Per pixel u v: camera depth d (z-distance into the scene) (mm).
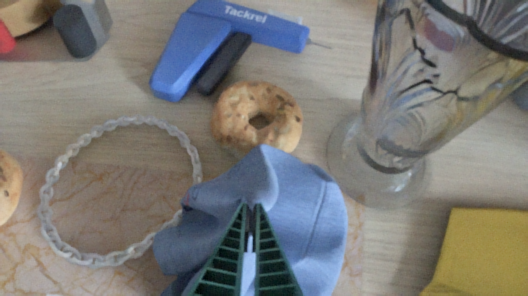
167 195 420
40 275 403
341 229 378
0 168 419
